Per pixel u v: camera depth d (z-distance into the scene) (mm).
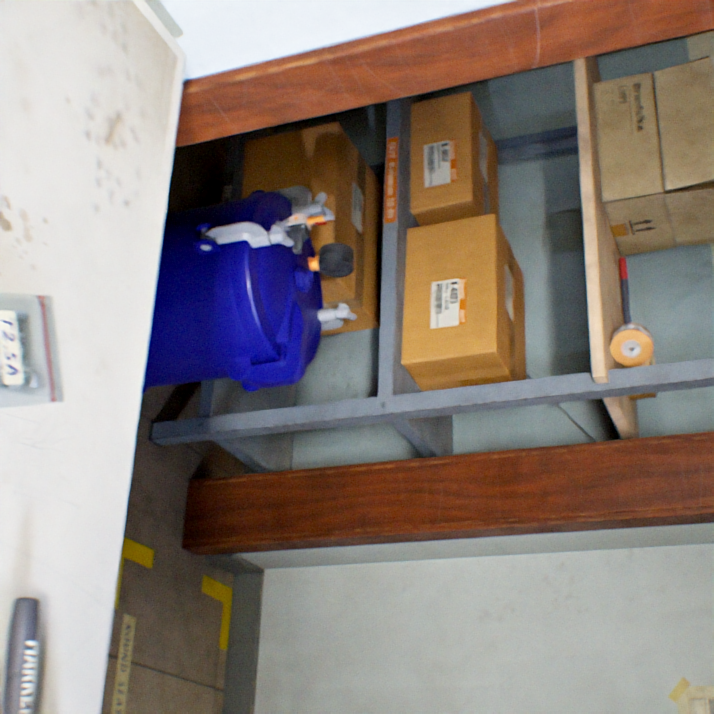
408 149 2204
